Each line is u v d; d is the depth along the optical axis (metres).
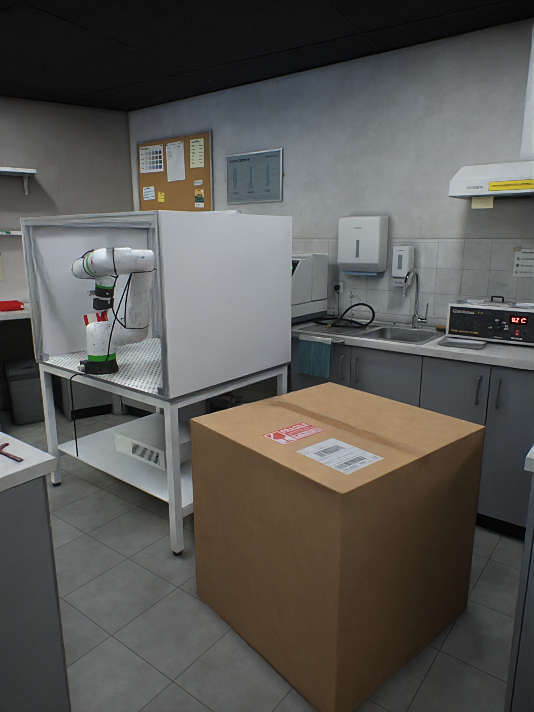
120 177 4.476
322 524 1.426
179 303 2.108
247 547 1.739
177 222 2.040
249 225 2.374
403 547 1.600
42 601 1.288
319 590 1.478
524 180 2.328
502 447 2.381
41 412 4.059
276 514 1.584
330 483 1.406
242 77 3.475
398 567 1.601
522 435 2.317
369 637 1.561
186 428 2.962
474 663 1.748
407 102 2.970
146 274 2.421
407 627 1.708
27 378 3.930
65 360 2.817
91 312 3.075
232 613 1.883
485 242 2.844
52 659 1.335
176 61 3.158
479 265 2.885
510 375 2.301
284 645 1.656
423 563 1.704
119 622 1.938
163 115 4.161
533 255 2.709
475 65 2.722
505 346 2.530
